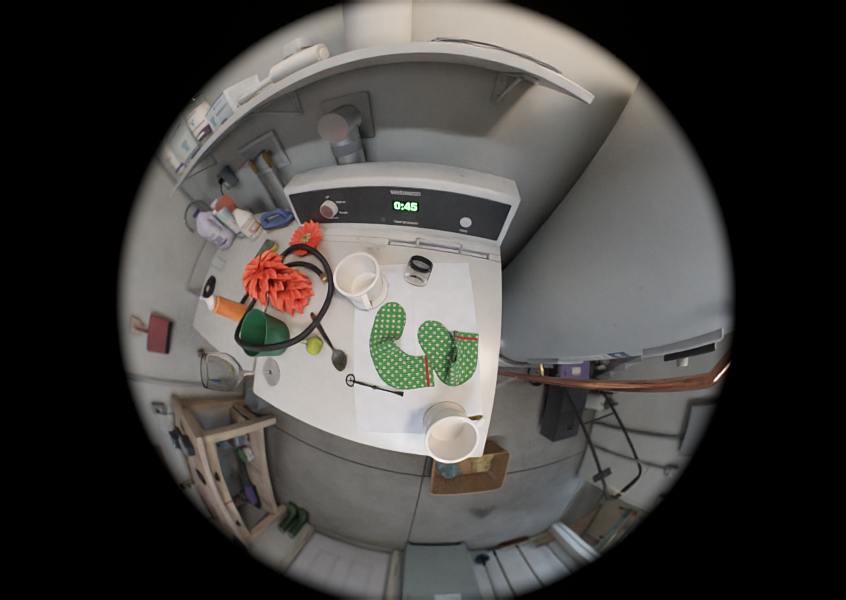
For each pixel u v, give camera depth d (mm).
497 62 59
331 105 233
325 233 482
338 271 340
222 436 383
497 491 869
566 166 320
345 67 90
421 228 468
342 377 361
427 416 333
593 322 251
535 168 374
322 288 426
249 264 257
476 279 444
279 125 242
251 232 448
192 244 455
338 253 459
